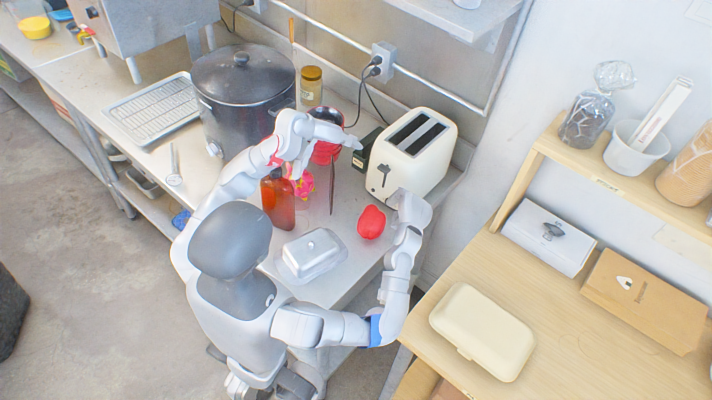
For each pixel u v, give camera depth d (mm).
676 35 876
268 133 1271
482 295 1062
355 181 1363
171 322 1958
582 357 1067
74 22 1738
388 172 1180
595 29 963
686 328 1084
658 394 1027
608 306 1148
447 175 1414
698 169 863
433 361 1030
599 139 1043
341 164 1404
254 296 831
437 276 1908
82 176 2432
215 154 1354
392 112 1494
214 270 699
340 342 871
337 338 860
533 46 1074
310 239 1160
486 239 1267
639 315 1095
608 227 1222
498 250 1246
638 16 899
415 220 1015
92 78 1567
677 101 840
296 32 1601
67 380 1773
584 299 1170
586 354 1073
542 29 1037
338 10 1409
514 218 1244
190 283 865
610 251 1214
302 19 1542
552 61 1064
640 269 1185
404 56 1343
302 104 1574
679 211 917
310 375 1178
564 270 1205
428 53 1279
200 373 1833
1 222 2206
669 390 1035
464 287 1071
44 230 2197
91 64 1617
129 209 2204
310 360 1607
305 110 1555
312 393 1179
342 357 1624
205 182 1310
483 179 1424
